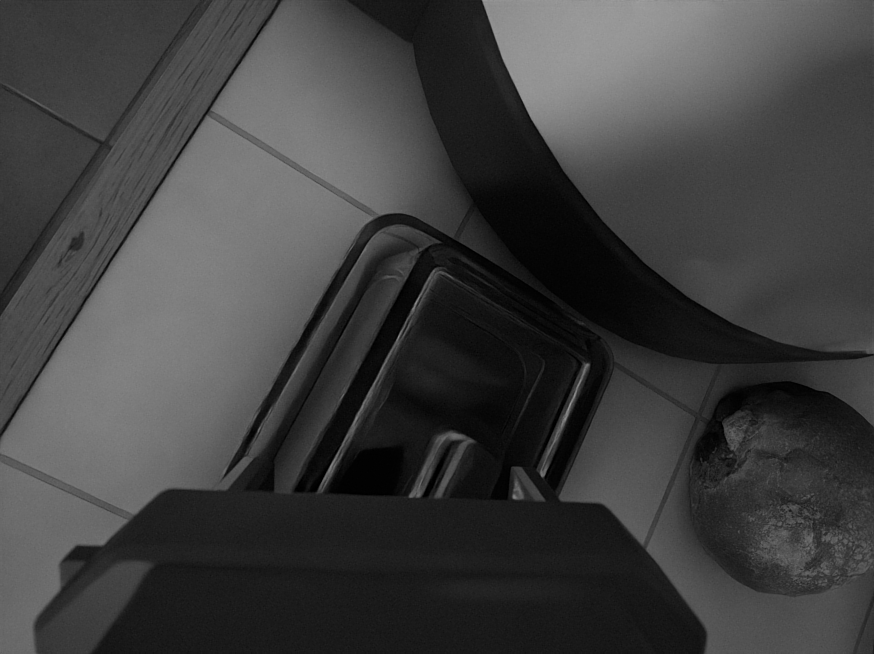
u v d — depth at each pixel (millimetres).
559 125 187
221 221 245
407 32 249
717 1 124
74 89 1025
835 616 328
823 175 133
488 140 221
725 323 219
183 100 241
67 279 226
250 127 251
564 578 106
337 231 259
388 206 266
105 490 228
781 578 264
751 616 311
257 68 253
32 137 1002
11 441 220
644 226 190
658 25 138
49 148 1009
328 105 261
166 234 239
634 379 298
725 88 134
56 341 224
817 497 260
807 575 261
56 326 224
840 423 269
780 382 301
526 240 244
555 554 109
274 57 255
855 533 254
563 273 244
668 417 302
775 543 260
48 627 102
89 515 226
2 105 991
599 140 176
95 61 1037
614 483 292
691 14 130
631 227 194
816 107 122
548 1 164
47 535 221
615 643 90
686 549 302
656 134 158
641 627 110
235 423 243
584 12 155
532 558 108
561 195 206
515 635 90
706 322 219
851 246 146
